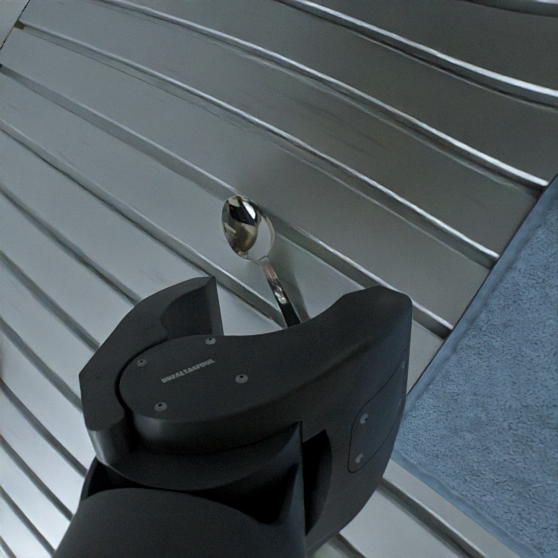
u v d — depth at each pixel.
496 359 0.173
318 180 0.229
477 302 0.180
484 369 0.175
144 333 0.138
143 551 0.064
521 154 0.179
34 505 0.292
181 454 0.093
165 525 0.069
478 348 0.177
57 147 0.317
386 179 0.211
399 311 0.122
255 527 0.071
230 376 0.103
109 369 0.119
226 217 0.243
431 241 0.196
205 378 0.105
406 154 0.207
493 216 0.183
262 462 0.085
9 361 0.316
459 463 0.174
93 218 0.294
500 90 0.195
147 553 0.064
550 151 0.174
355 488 0.114
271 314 0.244
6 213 0.333
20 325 0.314
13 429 0.308
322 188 0.227
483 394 0.174
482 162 0.193
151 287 0.268
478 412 0.174
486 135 0.188
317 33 0.236
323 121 0.231
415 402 0.188
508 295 0.174
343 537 0.196
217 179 0.257
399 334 0.116
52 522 0.283
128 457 0.096
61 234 0.320
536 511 0.162
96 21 0.316
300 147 0.245
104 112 0.301
